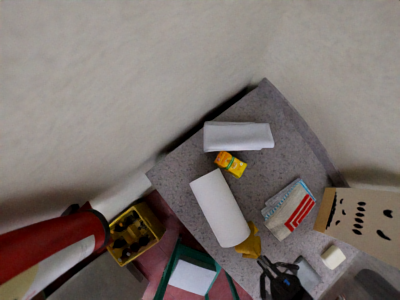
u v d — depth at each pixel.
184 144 0.564
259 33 0.327
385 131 0.297
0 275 0.184
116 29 0.132
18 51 0.101
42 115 0.145
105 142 0.308
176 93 0.351
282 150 0.558
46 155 0.194
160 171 0.548
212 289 1.239
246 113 0.584
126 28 0.139
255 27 0.293
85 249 0.318
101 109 0.226
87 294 0.692
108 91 0.207
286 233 0.487
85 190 0.407
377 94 0.271
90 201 0.505
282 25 0.332
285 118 0.581
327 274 0.468
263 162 0.551
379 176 0.365
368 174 0.386
